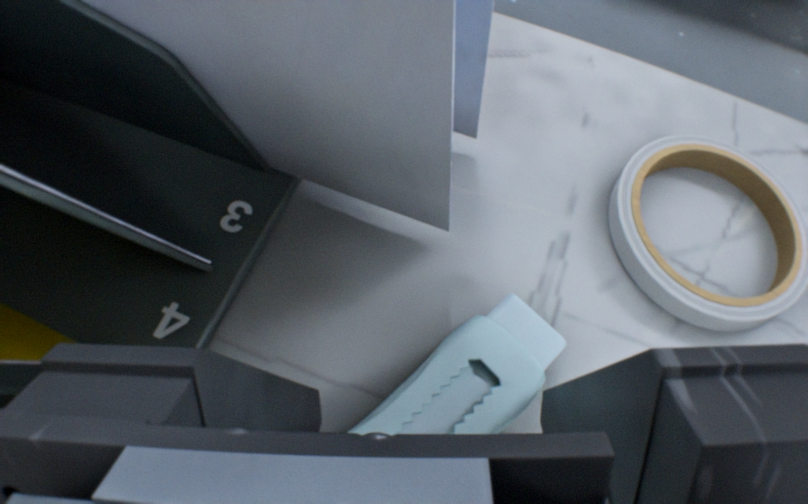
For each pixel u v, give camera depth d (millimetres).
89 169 209
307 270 199
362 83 108
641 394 84
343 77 108
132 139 216
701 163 225
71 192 204
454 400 163
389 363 185
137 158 212
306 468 58
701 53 1424
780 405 69
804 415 67
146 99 171
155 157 212
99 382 79
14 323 163
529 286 200
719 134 238
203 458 60
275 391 122
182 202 203
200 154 214
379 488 56
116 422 65
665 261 193
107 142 215
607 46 1411
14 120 219
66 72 176
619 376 95
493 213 213
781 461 64
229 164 212
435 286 199
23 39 156
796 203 208
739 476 65
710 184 225
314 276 199
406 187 167
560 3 1482
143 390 78
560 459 59
